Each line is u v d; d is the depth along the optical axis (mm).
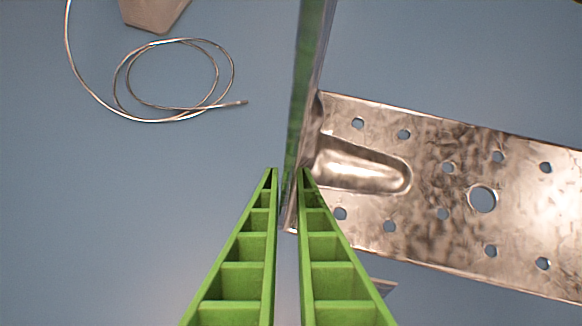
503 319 427
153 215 495
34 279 464
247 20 639
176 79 590
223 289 90
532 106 547
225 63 601
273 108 561
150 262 468
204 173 518
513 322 426
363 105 176
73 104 576
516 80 567
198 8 655
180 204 500
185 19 645
